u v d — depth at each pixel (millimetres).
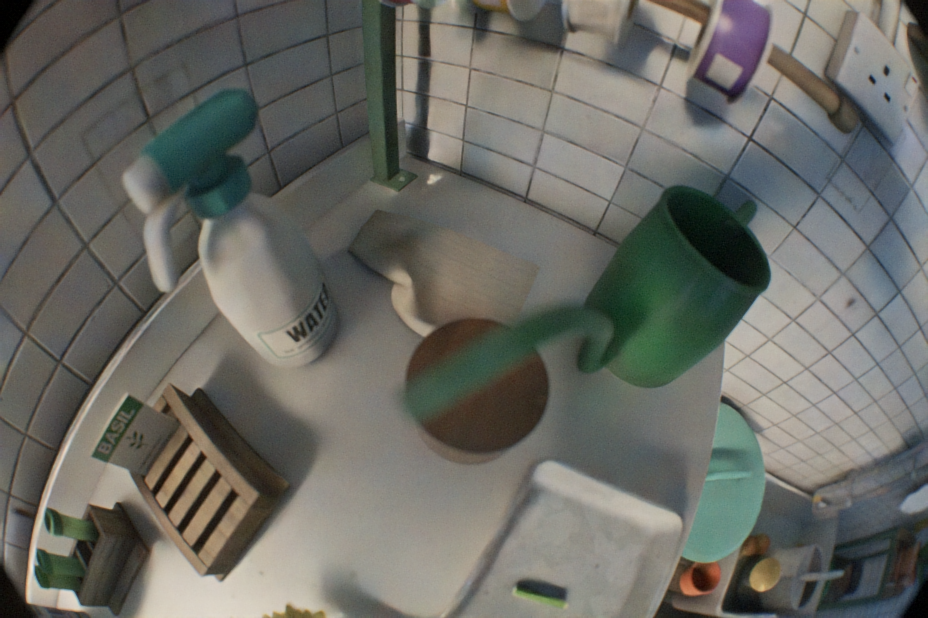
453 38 288
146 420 142
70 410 135
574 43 237
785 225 230
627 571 177
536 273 327
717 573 371
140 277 197
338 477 208
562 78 272
